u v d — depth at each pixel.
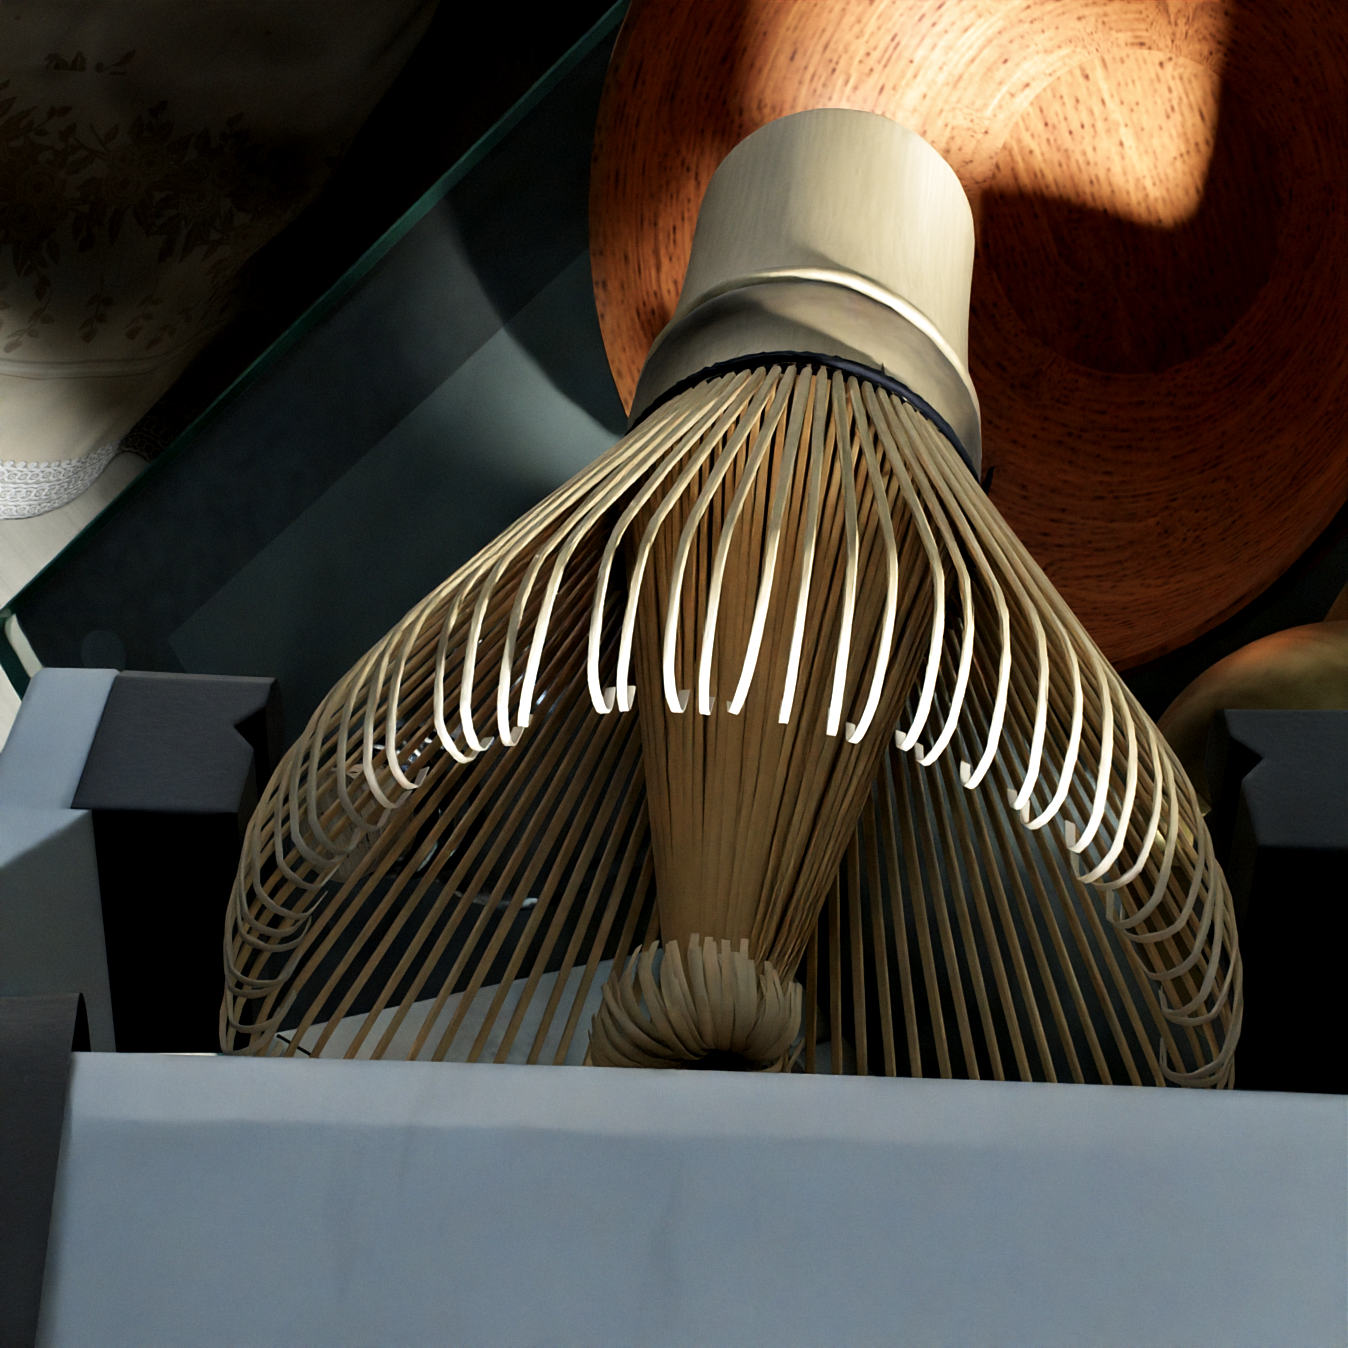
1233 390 0.395
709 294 0.217
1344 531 0.349
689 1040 0.156
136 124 1.300
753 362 0.203
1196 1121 0.130
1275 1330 0.119
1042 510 0.404
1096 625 0.383
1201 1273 0.122
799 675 0.182
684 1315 0.119
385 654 0.155
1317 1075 0.172
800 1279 0.121
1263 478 0.384
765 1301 0.120
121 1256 0.121
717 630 0.185
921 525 0.161
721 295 0.215
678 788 0.176
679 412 0.191
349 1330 0.118
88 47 1.239
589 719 0.207
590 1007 0.400
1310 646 0.273
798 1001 0.160
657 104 0.399
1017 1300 0.120
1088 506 0.402
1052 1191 0.125
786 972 0.167
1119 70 0.401
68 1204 0.124
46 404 1.401
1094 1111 0.131
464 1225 0.123
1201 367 0.400
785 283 0.213
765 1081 0.132
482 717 0.196
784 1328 0.119
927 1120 0.130
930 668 0.145
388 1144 0.127
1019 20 0.403
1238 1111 0.131
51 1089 0.128
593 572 0.209
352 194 1.468
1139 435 0.403
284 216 1.389
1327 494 0.365
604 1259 0.122
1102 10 0.398
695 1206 0.124
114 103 1.284
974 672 0.206
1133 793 0.150
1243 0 0.384
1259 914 0.166
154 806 0.165
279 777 0.165
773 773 0.175
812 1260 0.122
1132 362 0.406
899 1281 0.121
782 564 0.189
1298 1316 0.120
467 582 0.157
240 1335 0.118
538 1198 0.124
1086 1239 0.123
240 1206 0.124
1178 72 0.396
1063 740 0.192
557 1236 0.123
